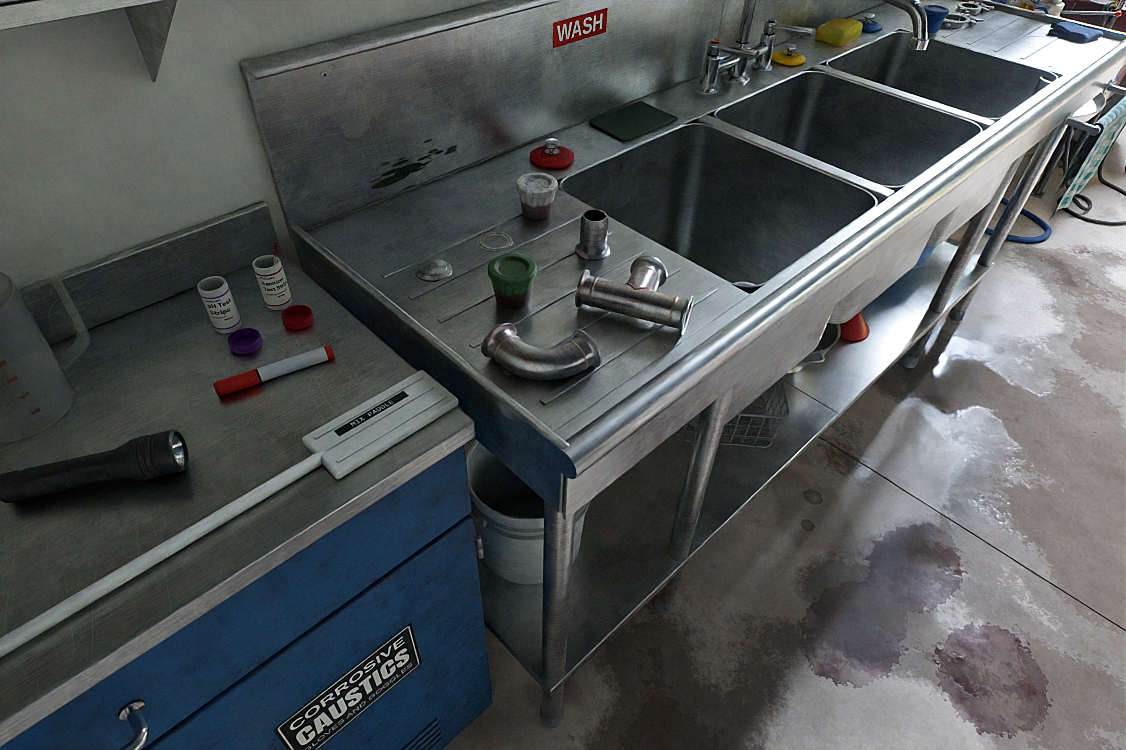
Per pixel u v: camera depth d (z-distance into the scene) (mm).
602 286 867
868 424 2002
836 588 1620
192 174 873
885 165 1531
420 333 833
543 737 1366
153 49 729
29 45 697
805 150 1651
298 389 808
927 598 1609
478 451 1315
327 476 719
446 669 1102
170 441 689
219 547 655
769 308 892
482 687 1256
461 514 884
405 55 980
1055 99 1431
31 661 573
